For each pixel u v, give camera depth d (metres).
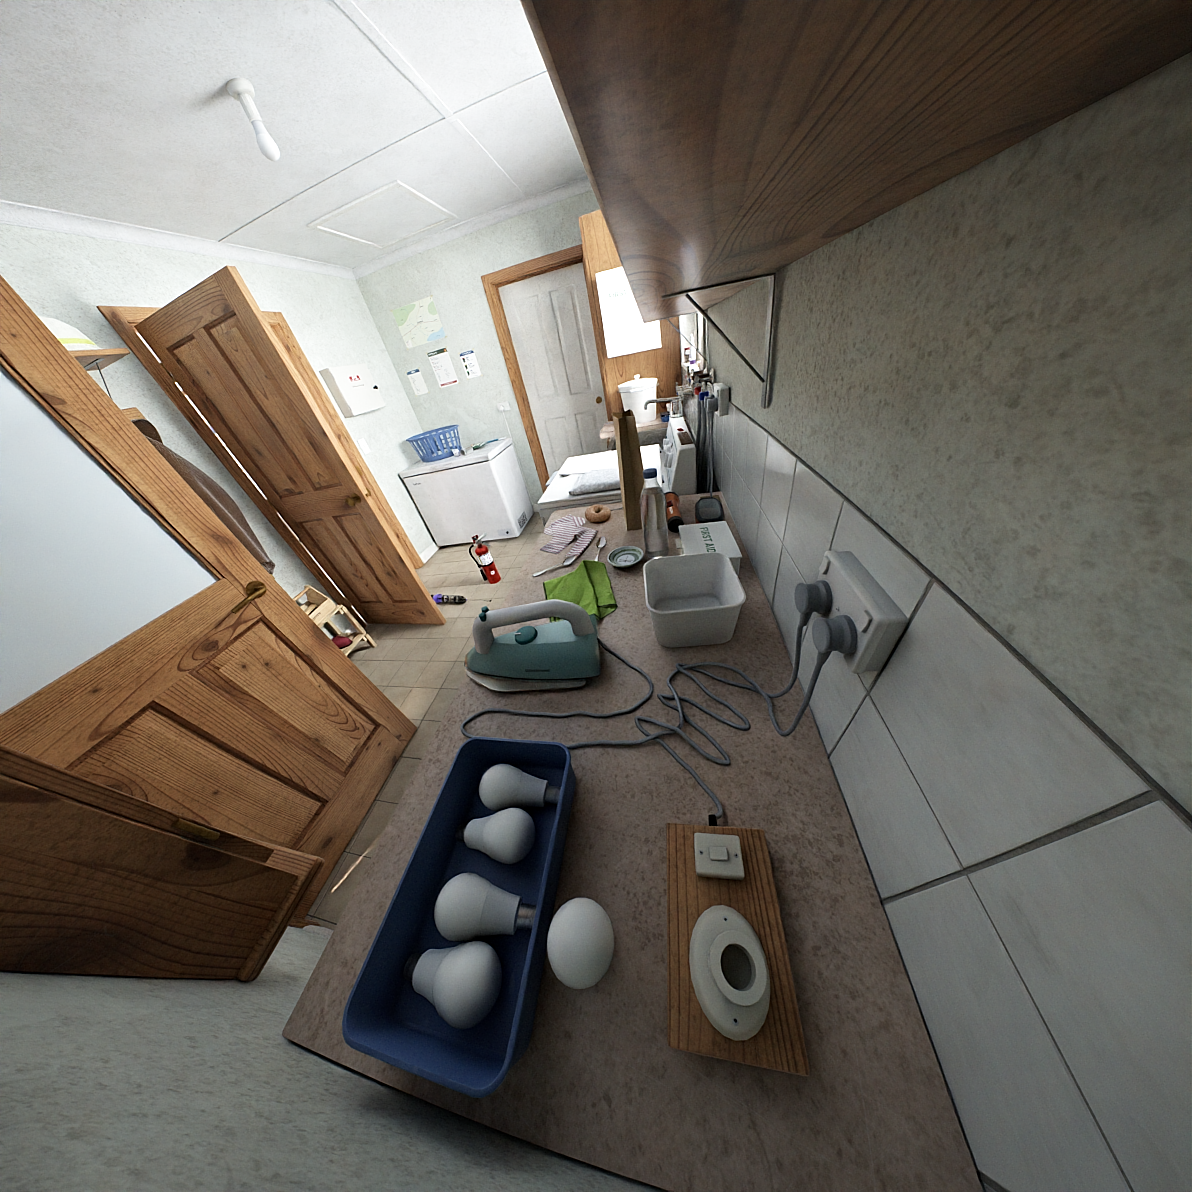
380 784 1.401
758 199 0.163
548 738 0.512
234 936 0.404
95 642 0.680
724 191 0.146
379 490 2.679
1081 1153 0.128
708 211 0.168
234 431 1.600
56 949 0.272
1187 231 0.095
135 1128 0.151
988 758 0.186
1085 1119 0.127
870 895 0.298
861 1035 0.234
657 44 0.062
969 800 0.200
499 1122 0.233
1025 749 0.164
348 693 1.288
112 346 1.259
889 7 0.061
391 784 1.418
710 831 0.347
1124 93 0.103
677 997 0.254
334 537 1.974
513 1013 0.281
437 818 0.389
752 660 0.551
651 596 0.691
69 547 0.648
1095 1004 0.128
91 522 0.679
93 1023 0.223
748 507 0.762
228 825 0.885
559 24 0.054
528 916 0.320
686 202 0.151
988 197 0.160
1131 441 0.118
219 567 0.902
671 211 0.159
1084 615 0.139
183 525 0.826
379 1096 0.243
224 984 0.376
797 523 0.479
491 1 0.837
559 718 0.537
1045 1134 0.143
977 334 0.179
